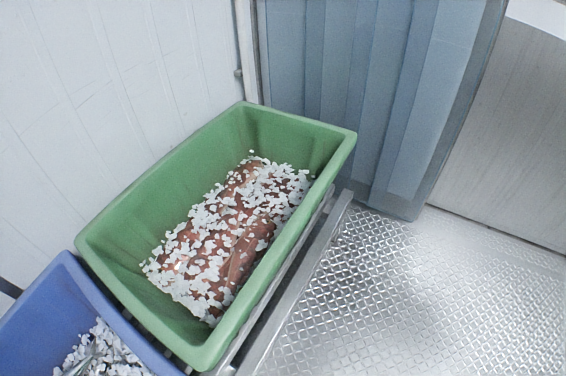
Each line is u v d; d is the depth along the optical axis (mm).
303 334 673
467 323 688
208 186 696
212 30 599
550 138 628
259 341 489
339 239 923
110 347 358
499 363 578
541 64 522
